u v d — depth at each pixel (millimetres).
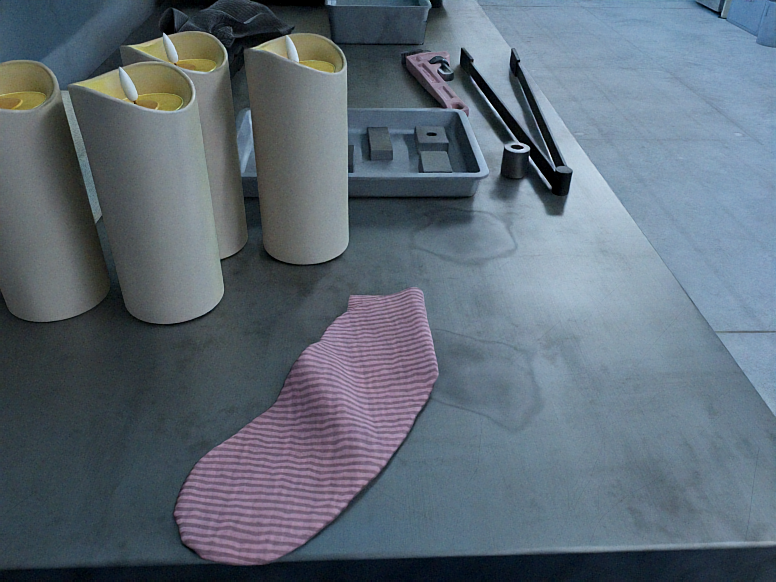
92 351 469
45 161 436
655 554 354
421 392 435
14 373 449
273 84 476
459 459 397
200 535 346
